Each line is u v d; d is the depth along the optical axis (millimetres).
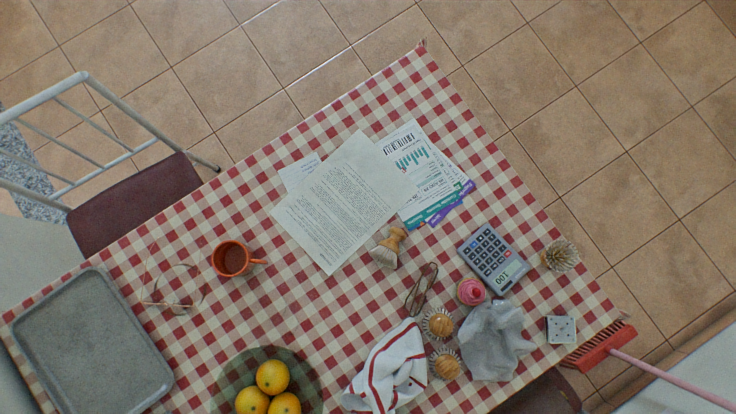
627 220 2035
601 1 2166
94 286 1236
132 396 1201
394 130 1294
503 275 1225
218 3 2161
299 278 1242
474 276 1243
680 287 1999
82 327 1223
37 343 1218
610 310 1233
